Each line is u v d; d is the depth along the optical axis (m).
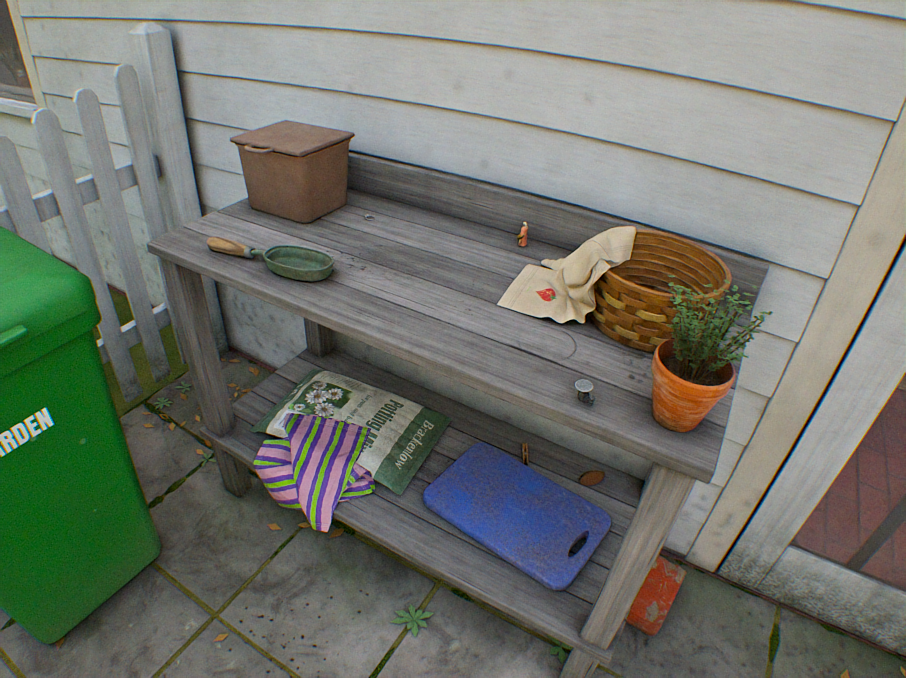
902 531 1.112
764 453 1.211
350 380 1.618
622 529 1.285
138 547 1.339
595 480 1.405
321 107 1.390
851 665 1.244
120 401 1.937
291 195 1.209
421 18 1.128
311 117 1.421
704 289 0.964
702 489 1.360
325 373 1.640
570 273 0.946
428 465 1.432
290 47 1.342
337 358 1.769
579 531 1.248
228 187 1.738
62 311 0.906
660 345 0.747
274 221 1.254
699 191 1.021
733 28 0.852
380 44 1.215
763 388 1.139
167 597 1.357
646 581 1.386
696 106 0.948
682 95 0.951
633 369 0.866
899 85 0.764
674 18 0.892
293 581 1.423
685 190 1.034
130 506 1.261
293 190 1.197
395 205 1.342
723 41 0.869
